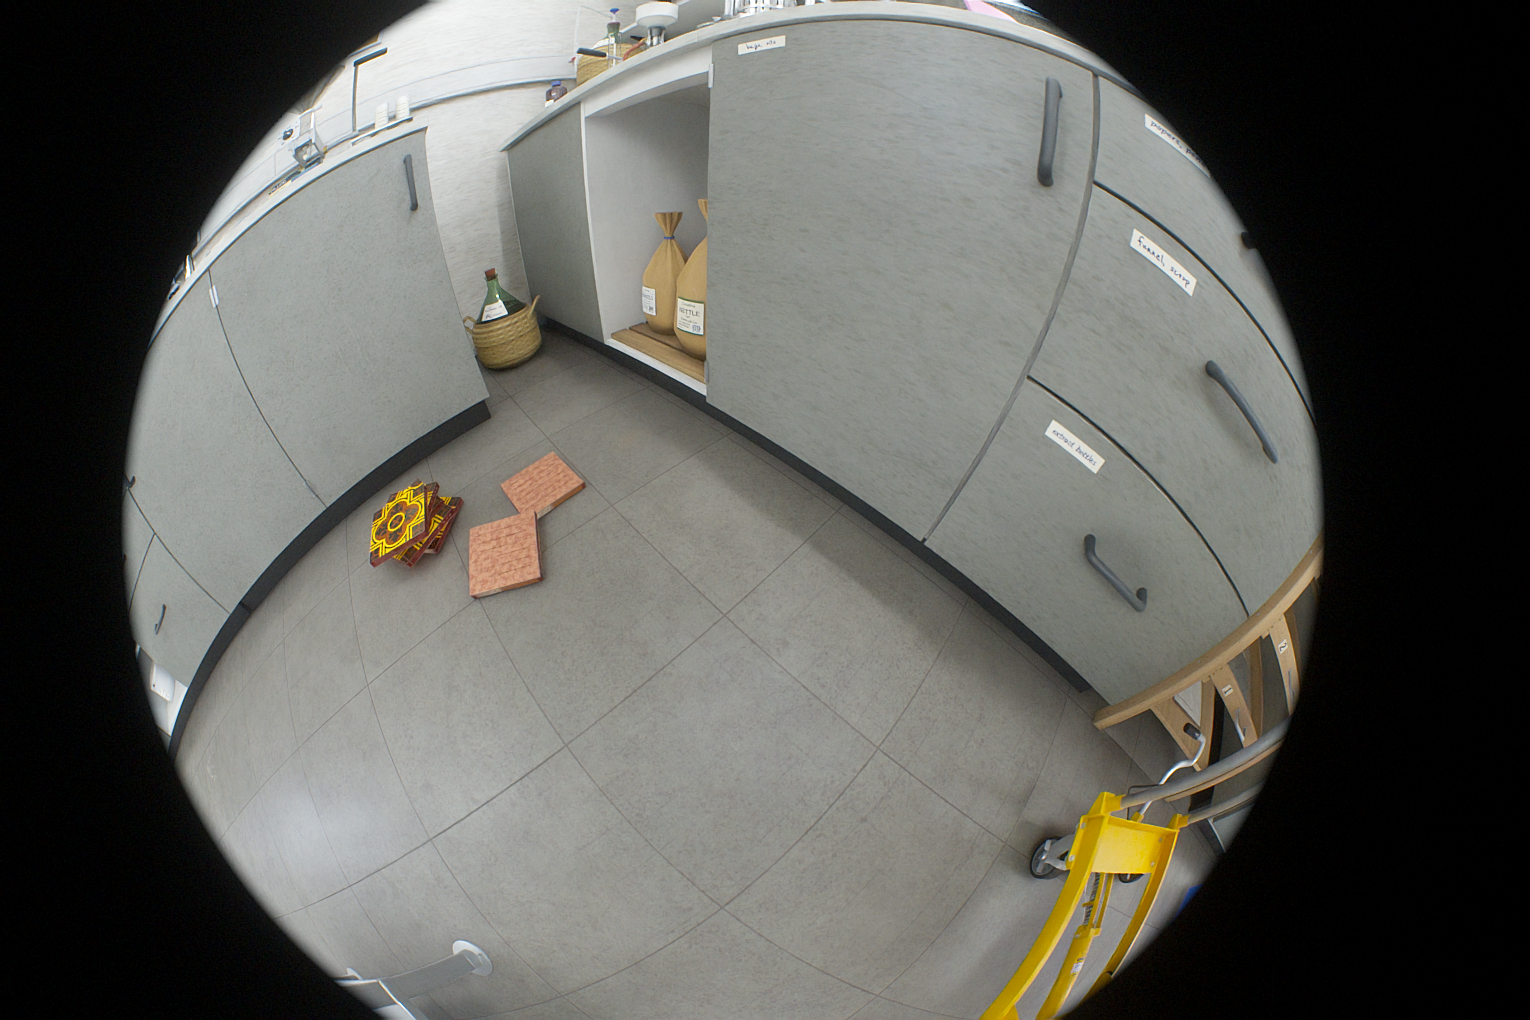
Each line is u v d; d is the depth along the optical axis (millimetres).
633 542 678
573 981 185
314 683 398
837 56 156
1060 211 154
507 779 397
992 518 435
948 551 528
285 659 401
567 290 990
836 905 298
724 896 316
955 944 204
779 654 552
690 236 928
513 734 443
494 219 924
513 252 1089
